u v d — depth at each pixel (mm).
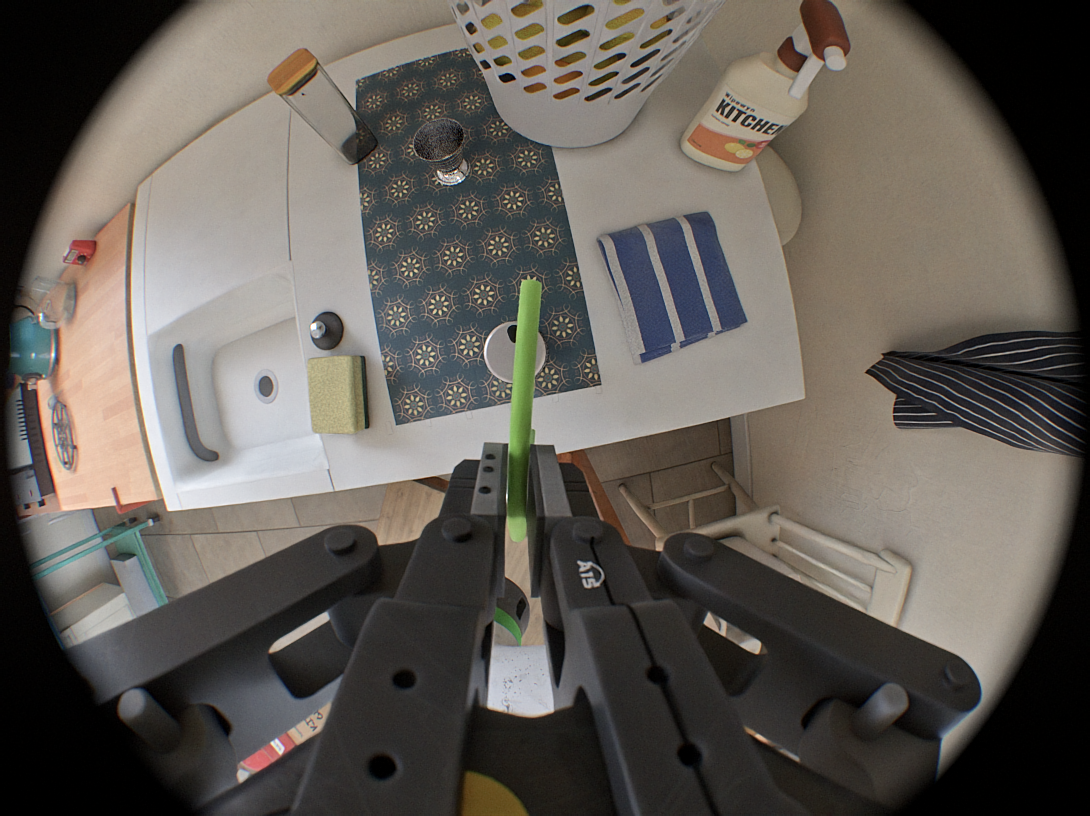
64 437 405
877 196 449
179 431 440
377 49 343
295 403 522
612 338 400
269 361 513
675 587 52
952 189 285
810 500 873
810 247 693
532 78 236
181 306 381
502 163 373
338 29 302
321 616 1397
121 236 375
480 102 361
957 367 332
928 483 457
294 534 1344
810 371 809
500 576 69
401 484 489
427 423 407
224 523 1338
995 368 281
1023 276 208
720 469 1252
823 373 758
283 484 415
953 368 337
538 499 71
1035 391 186
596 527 59
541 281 391
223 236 372
